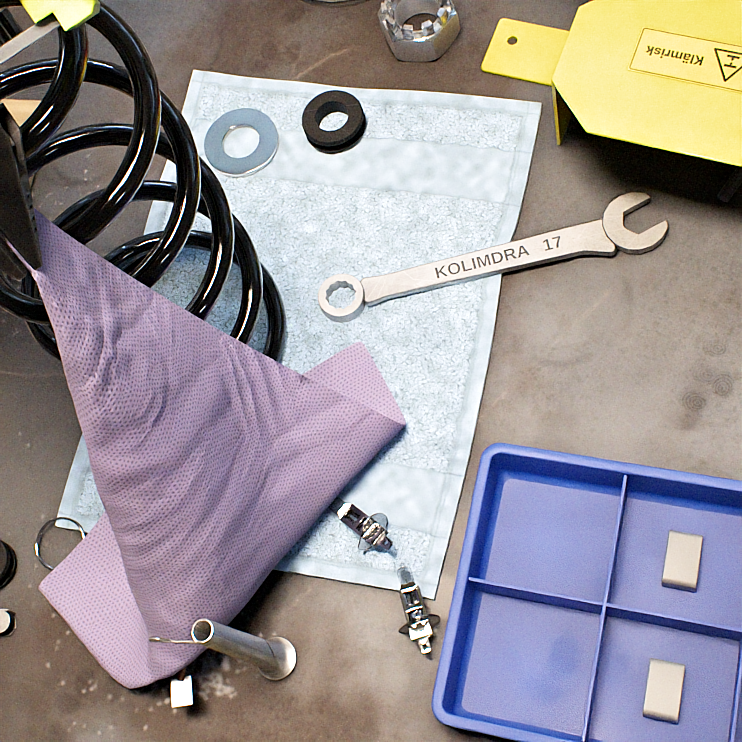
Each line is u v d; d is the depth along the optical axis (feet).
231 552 2.290
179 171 2.167
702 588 2.406
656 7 2.589
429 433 2.600
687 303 2.622
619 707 2.356
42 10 1.646
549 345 2.640
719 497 2.419
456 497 2.543
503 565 2.484
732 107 2.481
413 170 2.824
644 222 2.702
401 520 2.545
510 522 2.511
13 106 3.026
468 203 2.772
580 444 2.554
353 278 2.718
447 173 2.806
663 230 2.666
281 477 2.385
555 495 2.515
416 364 2.658
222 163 2.897
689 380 2.563
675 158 2.743
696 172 2.723
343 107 2.878
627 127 2.504
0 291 2.226
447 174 2.806
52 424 2.767
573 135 2.804
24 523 2.696
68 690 2.552
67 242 1.917
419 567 2.505
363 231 2.791
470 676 2.420
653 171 2.740
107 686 2.542
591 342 2.627
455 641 2.367
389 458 2.595
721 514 2.449
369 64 2.959
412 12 2.971
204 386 2.171
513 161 2.789
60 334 1.839
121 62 3.080
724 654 2.358
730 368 2.558
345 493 2.584
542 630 2.428
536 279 2.697
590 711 2.317
